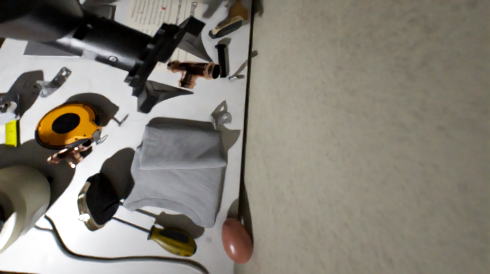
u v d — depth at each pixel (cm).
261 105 37.5
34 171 34.9
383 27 15.6
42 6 7.3
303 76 25.3
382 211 13.4
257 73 42.8
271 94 33.9
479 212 9.2
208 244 34.0
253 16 53.6
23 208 29.3
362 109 16.2
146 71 13.4
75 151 35.4
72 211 34.8
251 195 35.1
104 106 41.1
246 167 39.8
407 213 12.0
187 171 35.8
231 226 31.8
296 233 21.6
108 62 14.9
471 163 9.7
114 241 33.7
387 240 12.8
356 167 15.8
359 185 15.3
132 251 33.3
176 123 40.5
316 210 19.3
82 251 33.0
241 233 31.1
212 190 34.6
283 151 27.0
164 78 43.6
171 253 30.9
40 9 7.4
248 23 49.2
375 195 14.0
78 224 34.2
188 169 35.9
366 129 15.5
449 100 10.9
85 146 37.7
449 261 9.9
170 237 31.9
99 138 36.0
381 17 15.9
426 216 11.1
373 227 13.8
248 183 37.4
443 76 11.4
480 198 9.3
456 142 10.4
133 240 33.8
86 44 13.4
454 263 9.7
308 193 20.8
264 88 37.5
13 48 44.5
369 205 14.3
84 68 43.6
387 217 13.0
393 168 13.2
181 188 35.4
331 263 16.6
